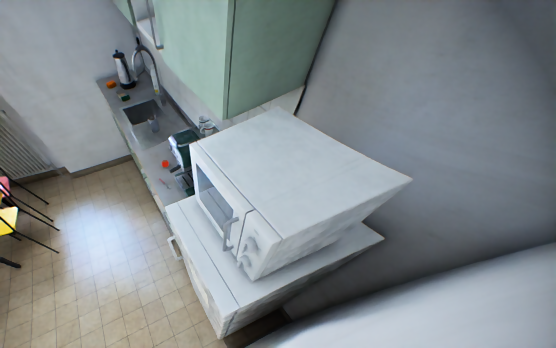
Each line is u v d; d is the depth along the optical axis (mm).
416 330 211
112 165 3058
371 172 457
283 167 499
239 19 519
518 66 442
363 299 708
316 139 537
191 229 753
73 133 2585
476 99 477
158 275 2020
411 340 191
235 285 619
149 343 1695
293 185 465
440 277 507
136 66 2376
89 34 2111
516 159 470
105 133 2712
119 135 2795
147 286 1969
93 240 2346
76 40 2106
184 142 1090
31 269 2214
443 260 610
